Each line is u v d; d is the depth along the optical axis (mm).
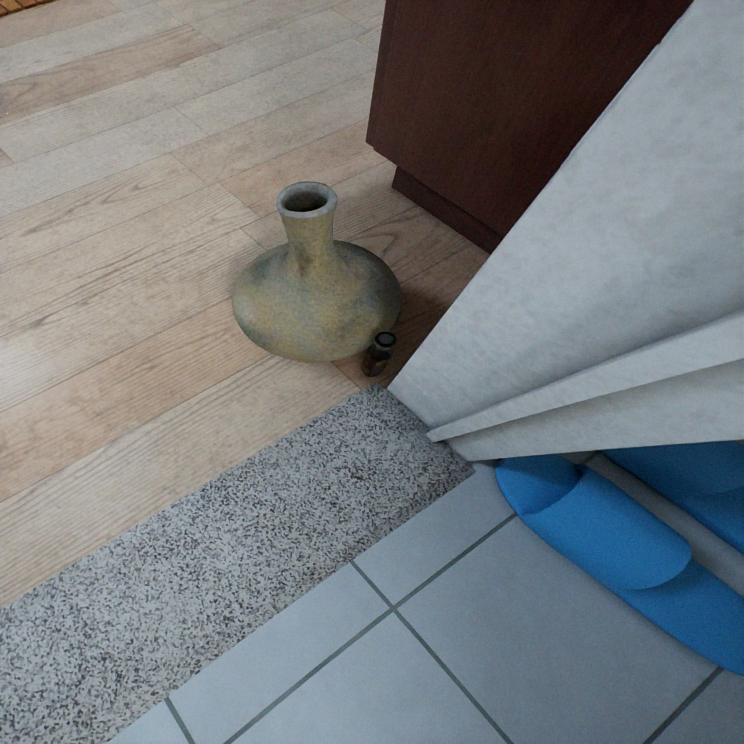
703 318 120
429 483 386
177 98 642
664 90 91
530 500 371
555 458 387
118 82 657
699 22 81
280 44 700
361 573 359
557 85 306
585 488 343
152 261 507
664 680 329
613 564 319
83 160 583
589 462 399
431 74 375
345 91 648
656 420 163
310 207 287
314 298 347
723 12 77
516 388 226
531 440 258
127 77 663
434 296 482
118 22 725
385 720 318
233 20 729
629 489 388
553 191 126
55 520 379
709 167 95
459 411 316
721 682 328
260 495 382
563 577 357
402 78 401
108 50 692
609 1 255
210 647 333
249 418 420
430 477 388
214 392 432
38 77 661
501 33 311
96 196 554
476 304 198
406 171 487
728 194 96
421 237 521
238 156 587
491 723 317
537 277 156
